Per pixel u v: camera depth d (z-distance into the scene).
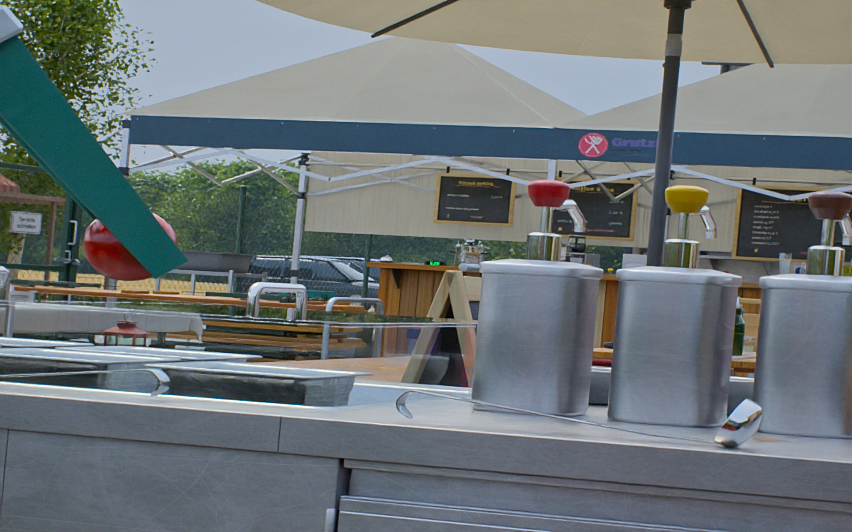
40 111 0.676
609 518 1.783
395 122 13.434
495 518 1.793
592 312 2.082
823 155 12.516
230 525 1.874
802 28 7.597
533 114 13.285
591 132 12.993
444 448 1.790
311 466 1.851
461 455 1.785
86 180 0.688
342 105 13.770
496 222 16.192
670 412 1.994
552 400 2.040
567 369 2.045
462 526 1.803
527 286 2.045
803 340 1.955
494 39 7.840
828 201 1.986
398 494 1.847
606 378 2.268
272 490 1.862
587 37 7.804
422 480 1.840
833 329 1.948
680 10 6.667
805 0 7.312
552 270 2.037
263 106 13.950
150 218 0.700
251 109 13.925
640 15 7.615
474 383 2.074
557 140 13.063
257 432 1.847
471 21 7.696
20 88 0.671
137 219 0.698
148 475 1.903
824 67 13.493
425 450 1.795
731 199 15.669
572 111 15.262
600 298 13.297
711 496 1.733
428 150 13.341
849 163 12.464
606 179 12.993
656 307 2.002
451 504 1.830
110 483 1.915
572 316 2.046
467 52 15.012
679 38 6.669
